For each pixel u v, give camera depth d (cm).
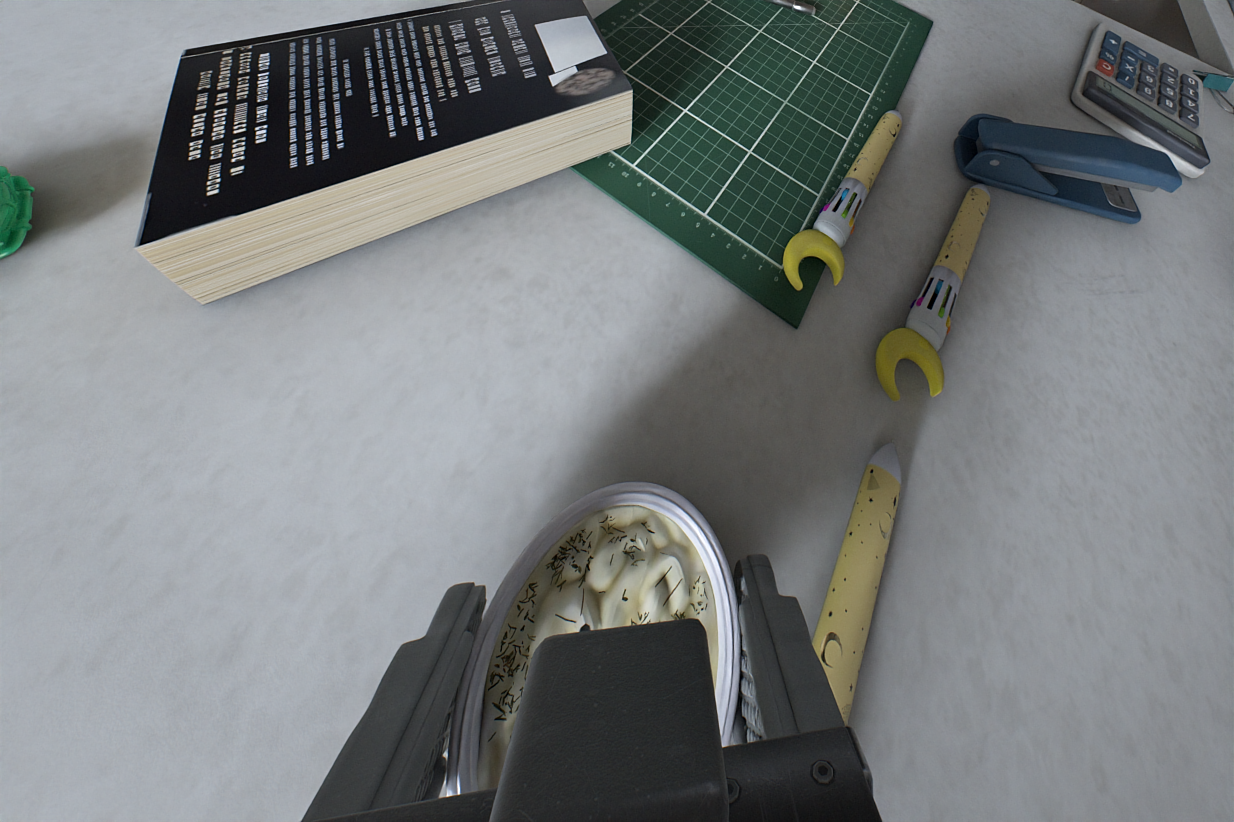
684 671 8.7
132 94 24.9
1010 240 31.9
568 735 7.5
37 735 13.0
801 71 37.9
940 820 15.5
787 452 21.2
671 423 20.9
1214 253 35.5
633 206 26.9
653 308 23.9
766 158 31.3
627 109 26.9
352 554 16.4
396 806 8.5
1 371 17.3
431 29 26.9
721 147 31.1
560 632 14.3
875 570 18.1
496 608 14.1
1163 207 37.5
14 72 24.3
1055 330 28.2
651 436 20.4
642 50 35.3
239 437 17.6
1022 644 18.8
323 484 17.3
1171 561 21.8
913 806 15.6
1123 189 36.5
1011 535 21.0
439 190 22.8
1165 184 32.9
